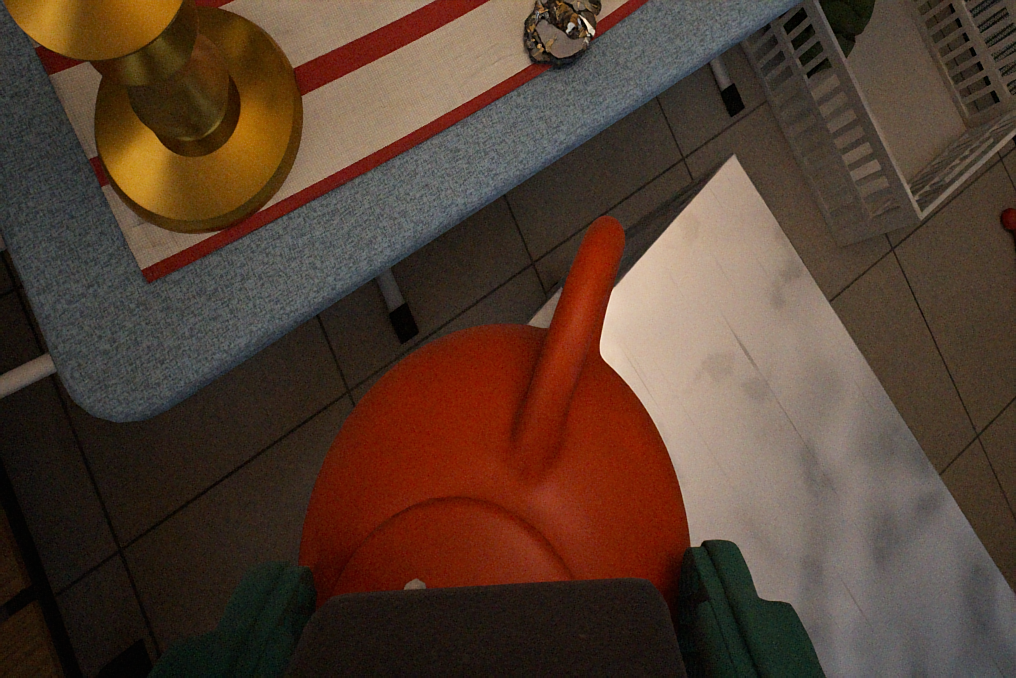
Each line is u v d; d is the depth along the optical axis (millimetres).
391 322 1250
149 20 266
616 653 67
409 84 447
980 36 1527
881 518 664
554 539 158
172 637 1098
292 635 143
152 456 1127
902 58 1625
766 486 639
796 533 639
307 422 1191
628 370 622
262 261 410
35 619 889
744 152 1487
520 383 169
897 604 654
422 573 150
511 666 65
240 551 1138
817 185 1488
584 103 477
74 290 384
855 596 645
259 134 405
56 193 389
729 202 674
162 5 268
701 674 147
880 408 682
